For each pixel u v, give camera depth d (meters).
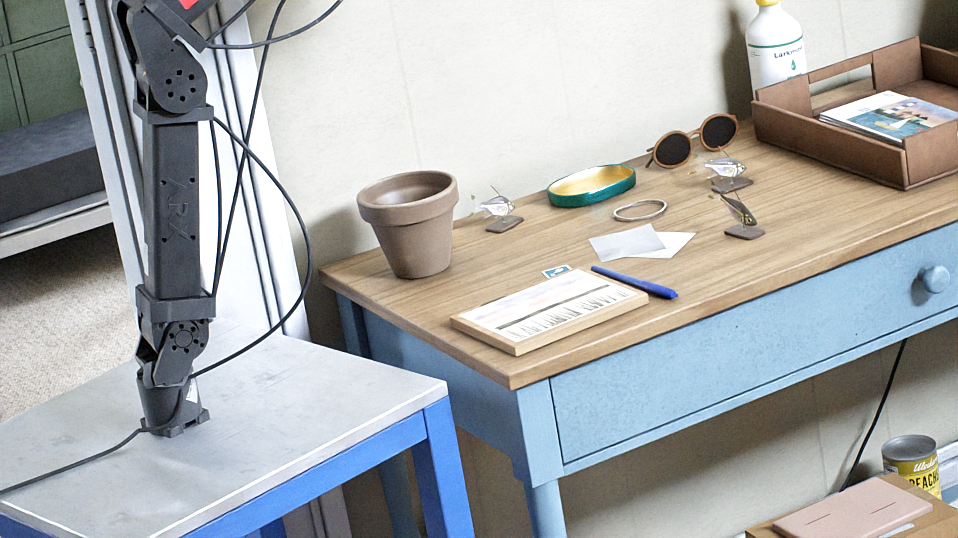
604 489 3.317
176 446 2.630
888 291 2.865
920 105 3.144
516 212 3.066
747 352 2.788
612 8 3.143
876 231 2.824
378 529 3.164
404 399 2.648
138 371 2.668
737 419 3.395
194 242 2.609
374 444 2.623
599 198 3.049
